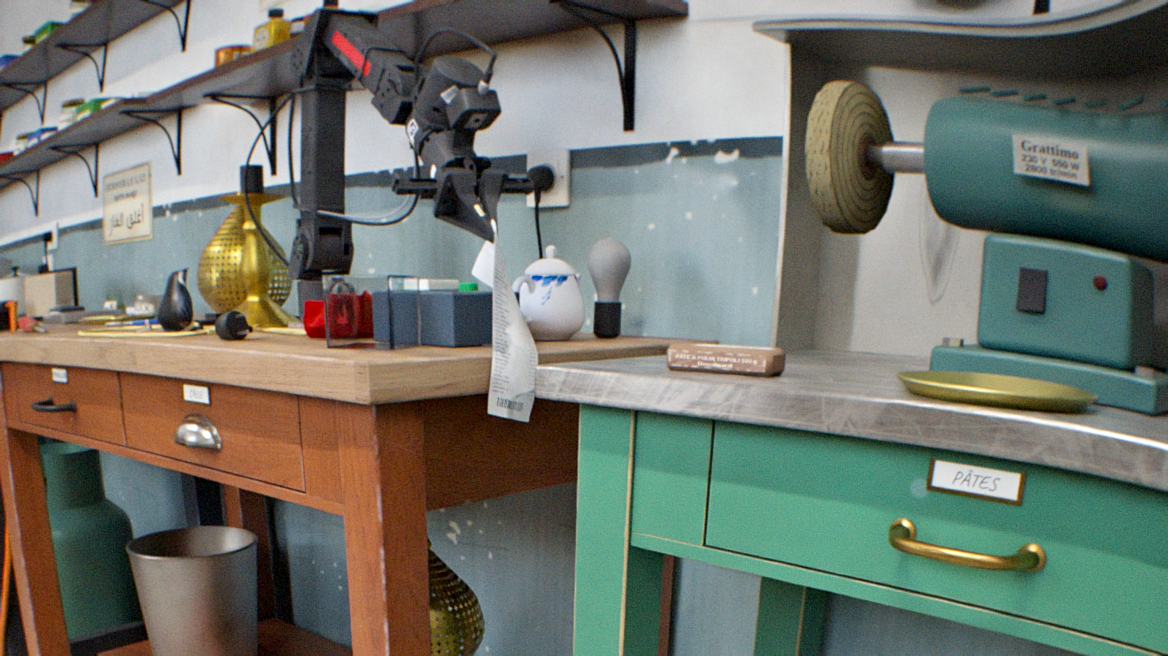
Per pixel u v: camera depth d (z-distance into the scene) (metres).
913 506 0.705
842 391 0.695
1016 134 0.704
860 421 0.679
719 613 1.414
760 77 1.145
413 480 1.000
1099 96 0.828
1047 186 0.703
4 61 2.416
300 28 1.574
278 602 2.281
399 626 1.039
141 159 2.215
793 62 0.991
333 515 2.030
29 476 1.747
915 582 0.720
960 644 1.178
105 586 2.249
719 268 1.267
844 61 1.025
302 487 1.073
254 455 1.124
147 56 2.107
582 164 1.369
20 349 1.469
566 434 1.195
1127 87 0.808
